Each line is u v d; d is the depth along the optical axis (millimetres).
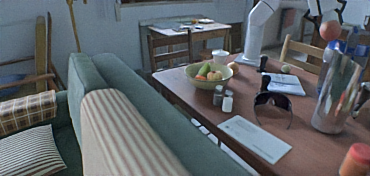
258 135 669
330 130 658
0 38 1737
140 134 465
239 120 741
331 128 653
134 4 2304
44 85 1571
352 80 565
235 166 502
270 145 627
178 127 632
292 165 556
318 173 527
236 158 1569
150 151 417
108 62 1143
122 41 2454
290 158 580
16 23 1772
